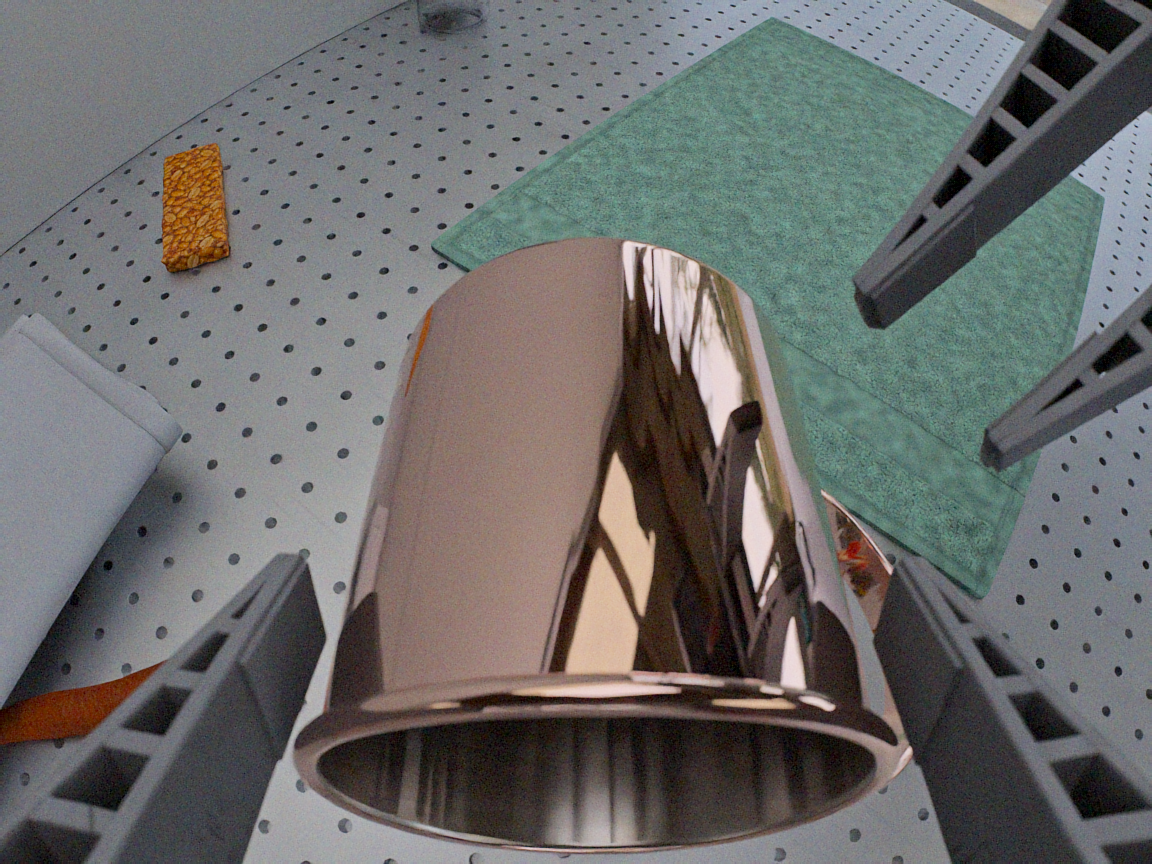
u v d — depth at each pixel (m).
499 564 0.084
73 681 0.280
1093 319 0.444
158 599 0.306
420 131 0.495
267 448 0.352
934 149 0.525
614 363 0.104
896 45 0.632
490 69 0.544
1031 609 0.327
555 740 0.147
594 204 0.454
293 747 0.087
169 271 0.408
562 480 0.090
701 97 0.532
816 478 0.117
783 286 0.426
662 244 0.438
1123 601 0.330
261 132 0.492
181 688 0.073
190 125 0.498
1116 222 0.514
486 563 0.084
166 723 0.073
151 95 0.457
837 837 0.269
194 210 0.424
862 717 0.077
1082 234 0.490
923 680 0.085
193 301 0.401
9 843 0.051
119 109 0.440
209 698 0.072
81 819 0.053
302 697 0.095
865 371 0.396
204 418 0.359
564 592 0.080
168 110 0.478
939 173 0.107
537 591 0.080
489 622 0.079
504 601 0.080
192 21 0.446
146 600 0.305
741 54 0.576
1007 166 0.100
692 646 0.076
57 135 0.408
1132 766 0.057
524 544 0.085
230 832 0.072
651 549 0.084
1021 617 0.325
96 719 0.256
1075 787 0.062
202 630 0.082
